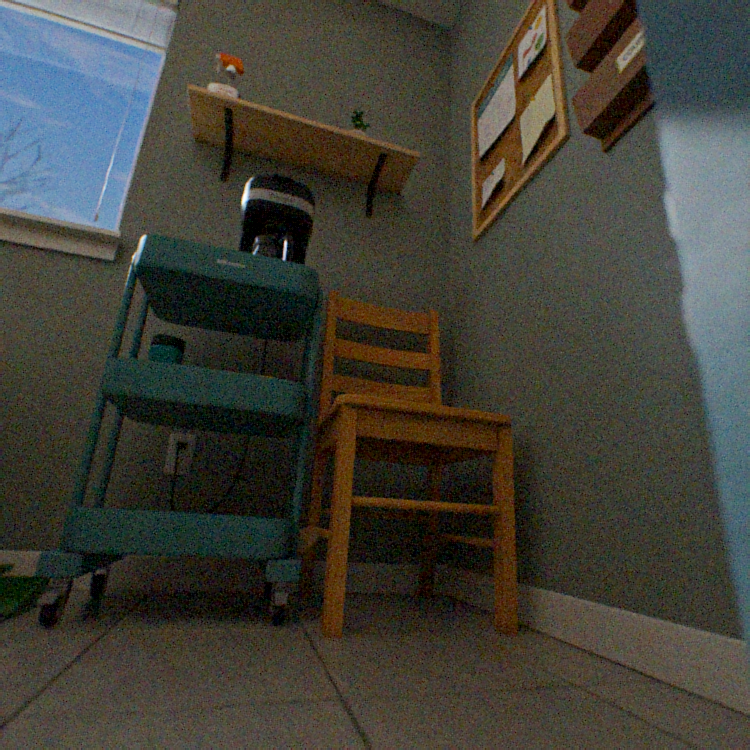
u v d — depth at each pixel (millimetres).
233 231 1455
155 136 1463
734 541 189
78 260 1285
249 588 1179
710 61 232
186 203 1432
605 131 913
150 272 966
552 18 1179
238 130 1455
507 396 1172
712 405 206
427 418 949
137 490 1173
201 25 1640
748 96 210
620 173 882
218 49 1634
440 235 1709
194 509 1201
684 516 658
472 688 575
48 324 1216
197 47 1609
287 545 889
